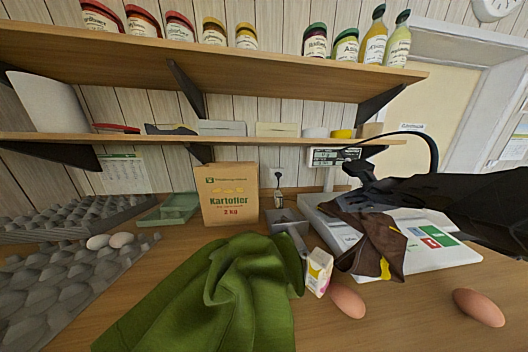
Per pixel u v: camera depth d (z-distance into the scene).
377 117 0.669
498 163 0.939
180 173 0.615
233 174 0.373
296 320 0.187
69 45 0.291
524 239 0.066
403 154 0.965
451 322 0.186
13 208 0.406
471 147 0.911
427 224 0.345
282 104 0.589
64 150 0.447
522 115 0.831
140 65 0.358
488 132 0.843
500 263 0.284
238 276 0.207
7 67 0.348
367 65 0.374
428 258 0.264
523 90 0.771
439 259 0.263
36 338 0.165
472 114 0.902
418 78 0.419
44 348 0.160
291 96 0.556
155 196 0.588
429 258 0.264
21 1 0.387
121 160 0.556
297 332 0.175
